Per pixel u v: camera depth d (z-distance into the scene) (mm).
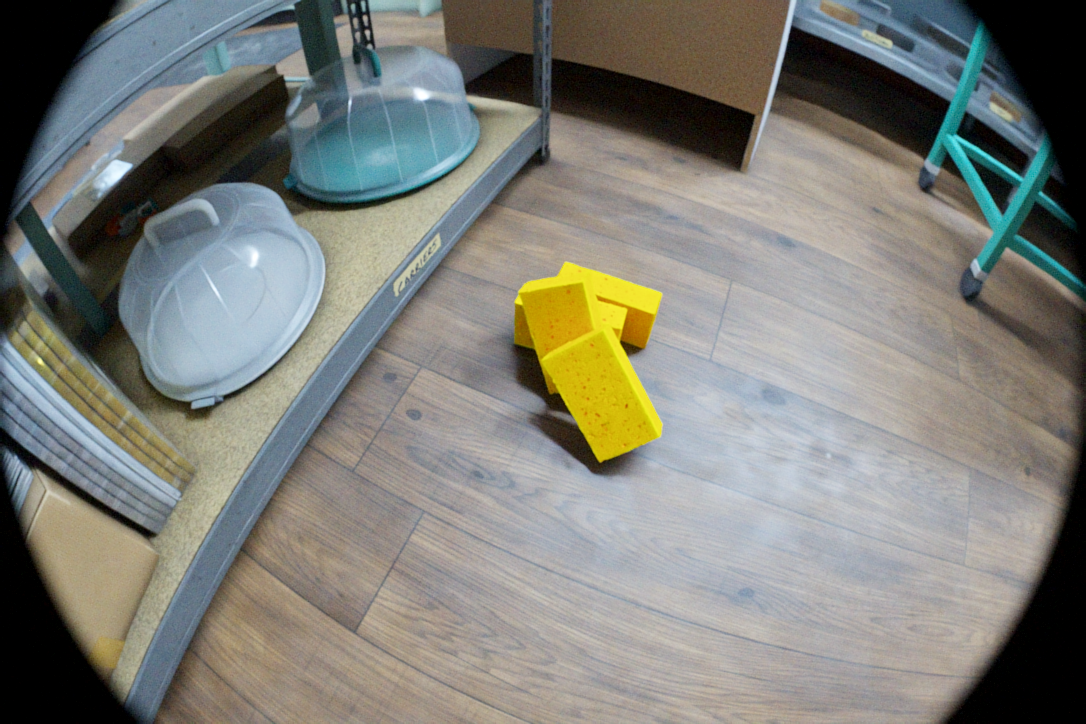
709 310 756
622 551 547
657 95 1193
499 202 902
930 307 775
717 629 485
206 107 814
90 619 277
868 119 1264
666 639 482
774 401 661
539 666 467
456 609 505
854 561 516
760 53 756
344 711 419
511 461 614
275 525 550
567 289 580
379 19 1720
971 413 633
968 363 696
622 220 875
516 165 866
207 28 238
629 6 810
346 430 634
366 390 671
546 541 555
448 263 810
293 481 588
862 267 829
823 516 557
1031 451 573
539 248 830
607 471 606
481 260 814
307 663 449
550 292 587
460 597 514
